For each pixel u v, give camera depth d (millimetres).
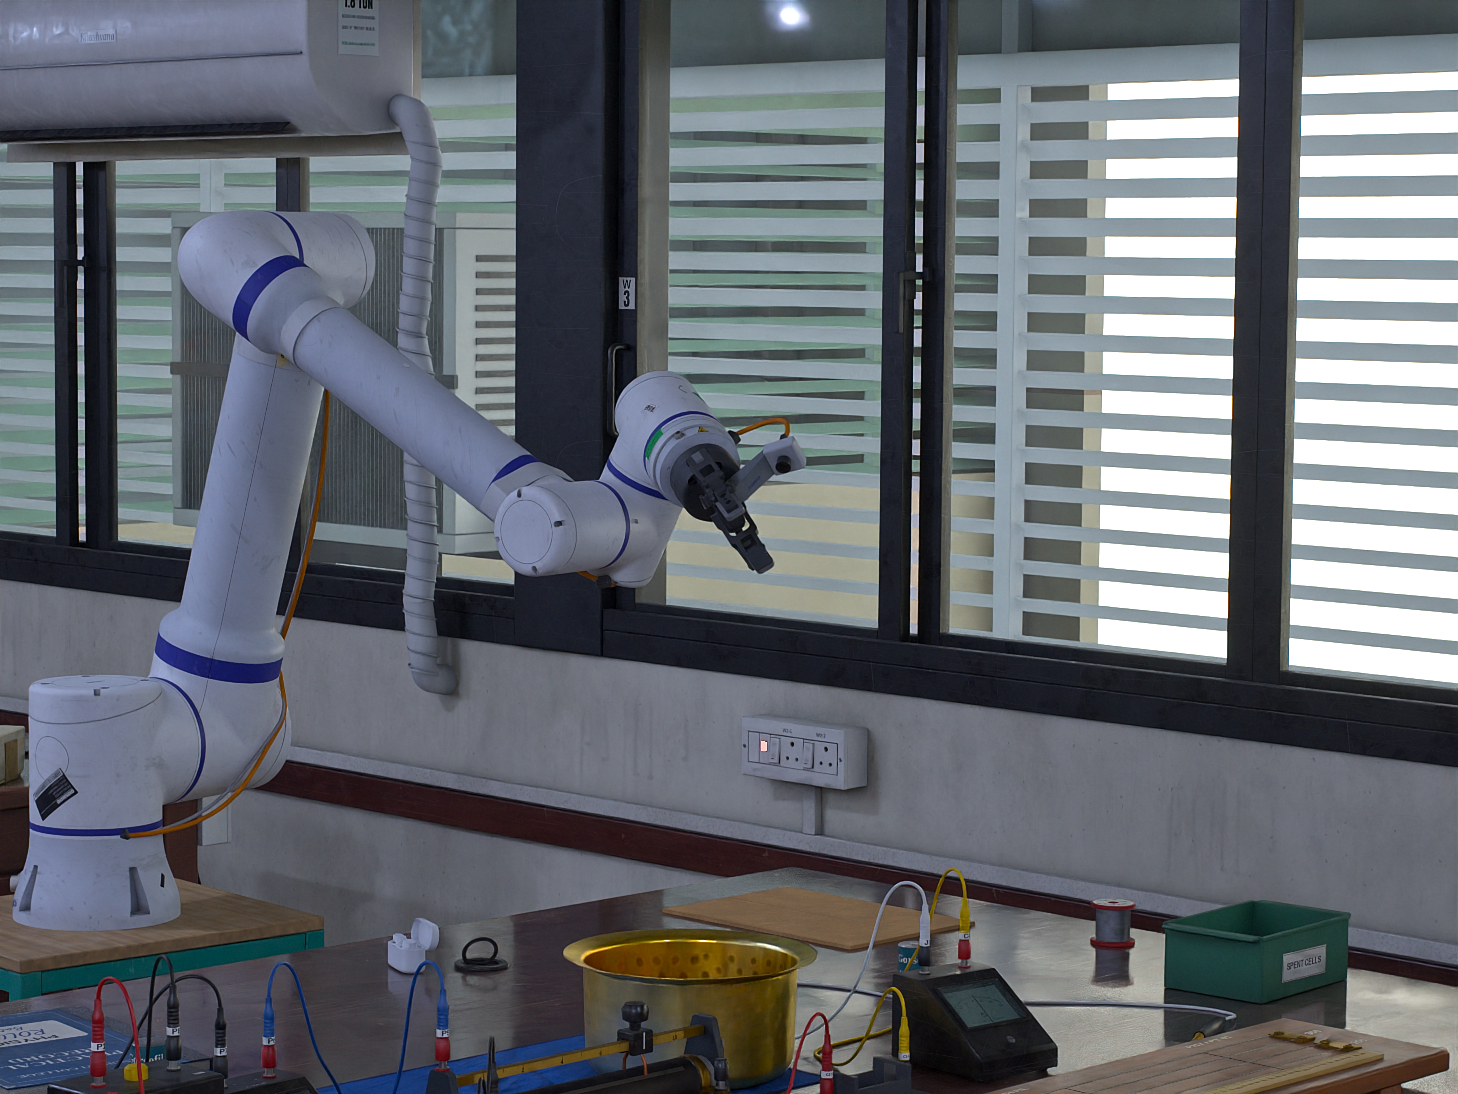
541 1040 3380
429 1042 3368
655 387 3914
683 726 5501
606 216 5558
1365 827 4598
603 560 3872
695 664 5465
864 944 3847
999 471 6452
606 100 5541
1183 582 6226
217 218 4082
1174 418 6178
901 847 5185
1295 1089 3075
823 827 5297
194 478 6887
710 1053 3035
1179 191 6199
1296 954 3615
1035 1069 3256
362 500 6514
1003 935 3920
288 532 4279
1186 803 4805
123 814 4143
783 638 5326
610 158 5556
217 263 4042
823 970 3721
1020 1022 3279
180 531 9569
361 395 3953
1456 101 5771
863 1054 3333
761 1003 3167
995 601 6476
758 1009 3166
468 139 10248
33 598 6761
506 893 5823
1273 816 4702
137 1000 3543
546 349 5661
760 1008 3167
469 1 7484
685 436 3817
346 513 6550
